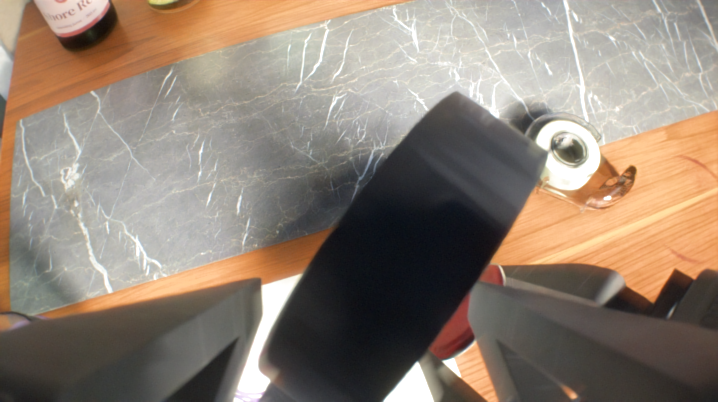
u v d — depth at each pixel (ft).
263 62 1.525
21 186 1.350
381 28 1.580
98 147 1.402
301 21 1.615
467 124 0.322
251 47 1.556
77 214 1.303
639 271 1.209
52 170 1.372
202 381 0.289
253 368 1.127
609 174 1.339
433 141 0.303
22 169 1.378
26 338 0.172
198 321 0.251
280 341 0.306
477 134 0.318
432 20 1.595
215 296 0.295
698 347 0.178
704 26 1.623
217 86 1.488
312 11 1.636
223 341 0.291
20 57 1.620
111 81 1.529
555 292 0.735
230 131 1.411
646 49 1.550
